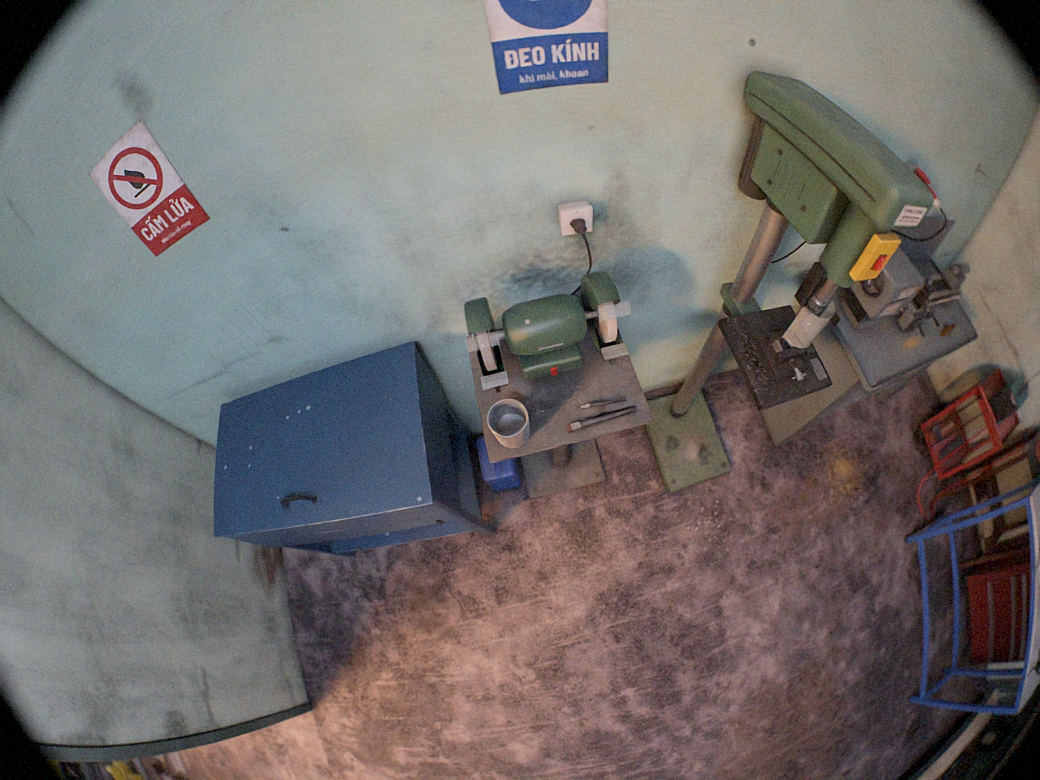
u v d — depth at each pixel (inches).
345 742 48.55
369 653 57.26
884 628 45.22
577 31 17.24
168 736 18.84
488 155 25.79
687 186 31.38
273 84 15.23
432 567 63.74
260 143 18.68
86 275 18.18
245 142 18.02
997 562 31.30
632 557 61.28
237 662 40.89
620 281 42.90
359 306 37.08
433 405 44.48
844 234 19.32
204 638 36.65
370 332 41.13
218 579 45.66
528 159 26.81
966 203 30.43
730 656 51.05
